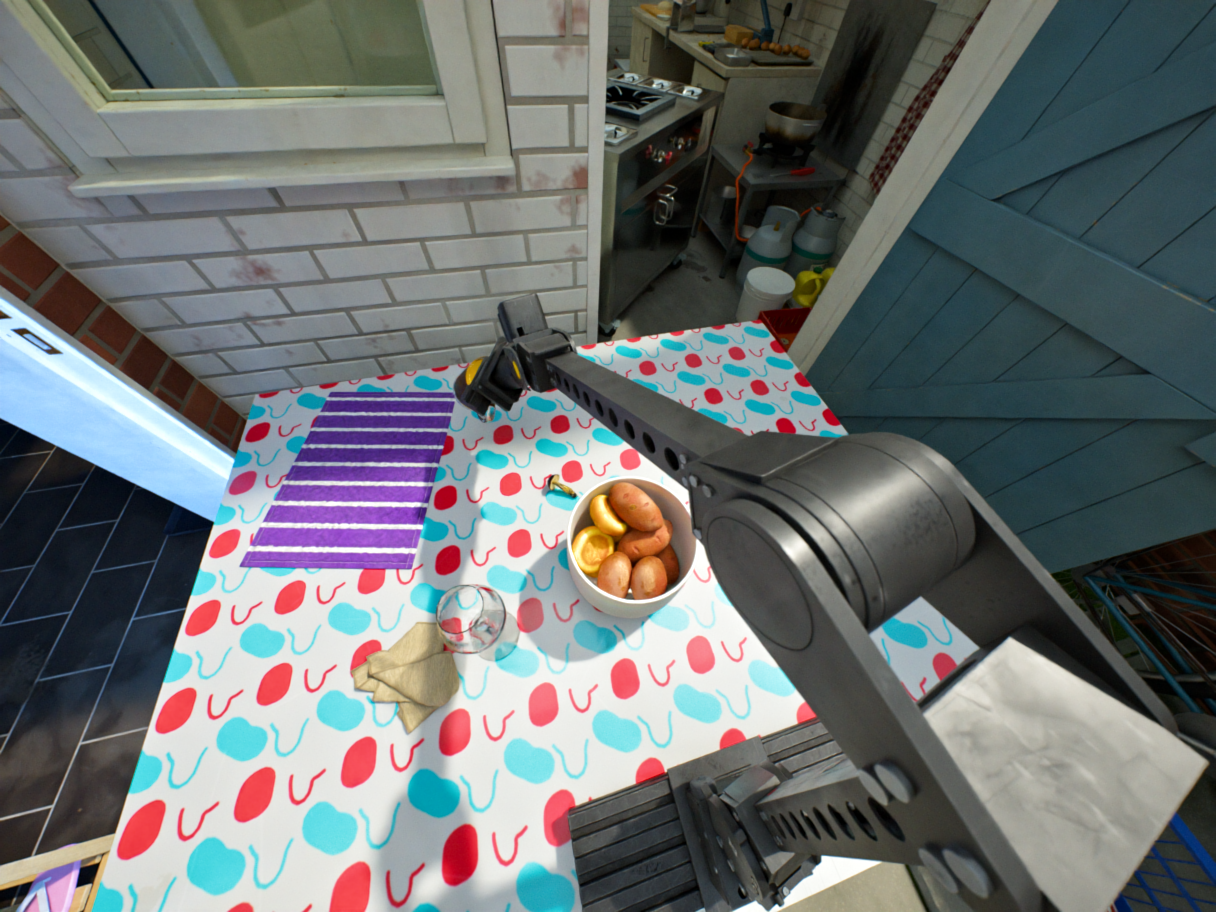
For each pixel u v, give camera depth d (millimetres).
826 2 2095
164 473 996
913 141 1012
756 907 465
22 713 1091
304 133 635
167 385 875
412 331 989
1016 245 838
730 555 154
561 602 655
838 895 957
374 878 464
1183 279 669
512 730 552
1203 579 1173
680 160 1846
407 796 507
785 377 990
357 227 770
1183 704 1226
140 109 573
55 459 1558
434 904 454
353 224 763
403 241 811
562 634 626
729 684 596
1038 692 119
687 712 573
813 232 2140
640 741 551
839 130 2136
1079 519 893
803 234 2187
